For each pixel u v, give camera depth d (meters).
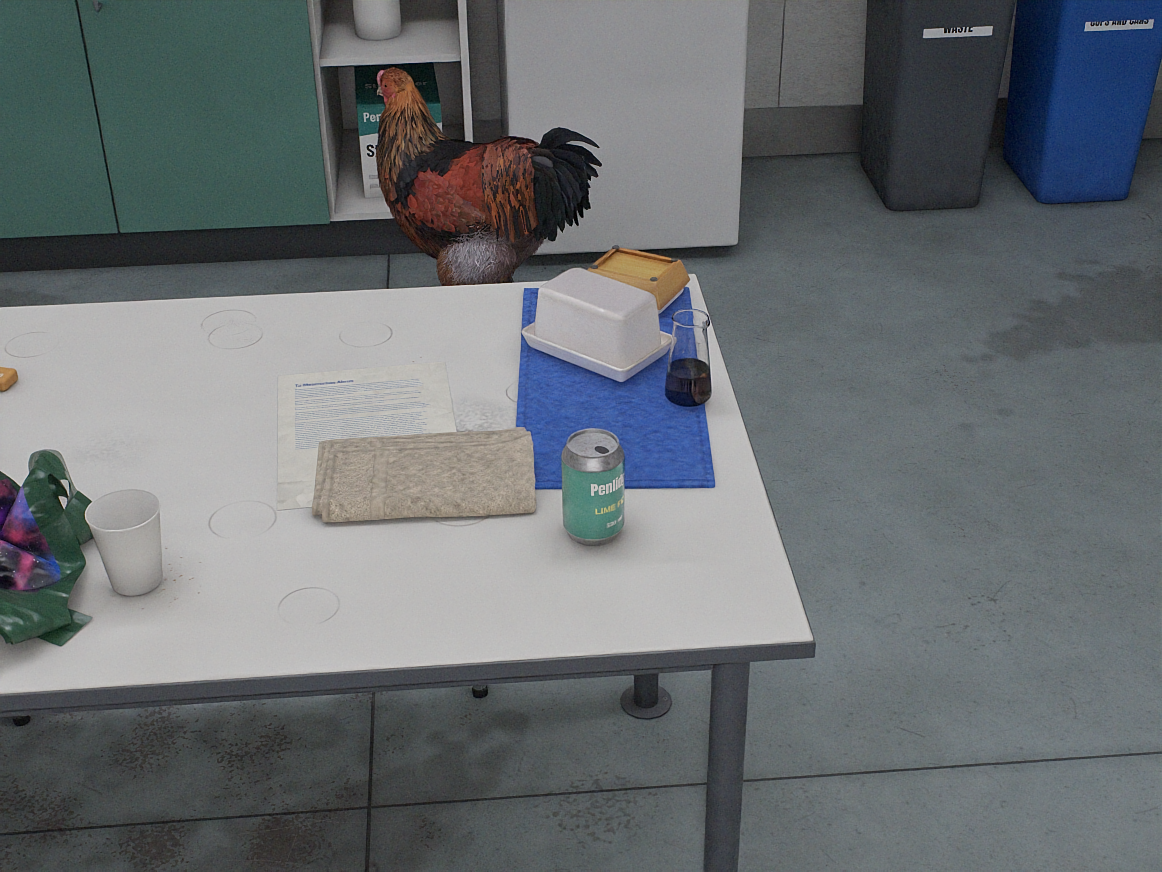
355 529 1.743
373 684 1.560
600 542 1.707
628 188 3.807
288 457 1.864
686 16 3.596
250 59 3.624
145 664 1.559
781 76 4.369
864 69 4.283
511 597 1.640
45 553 1.693
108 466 1.853
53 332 2.126
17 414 1.952
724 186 3.825
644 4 3.573
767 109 4.414
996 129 4.505
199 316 2.160
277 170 3.771
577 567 1.681
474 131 4.376
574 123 3.708
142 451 1.880
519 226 3.257
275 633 1.596
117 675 1.545
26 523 1.679
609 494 1.674
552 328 2.023
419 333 2.114
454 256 3.328
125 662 1.561
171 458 1.866
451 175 3.277
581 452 1.665
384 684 1.561
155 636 1.594
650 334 2.003
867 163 4.337
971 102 4.009
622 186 3.803
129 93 3.643
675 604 1.627
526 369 2.022
